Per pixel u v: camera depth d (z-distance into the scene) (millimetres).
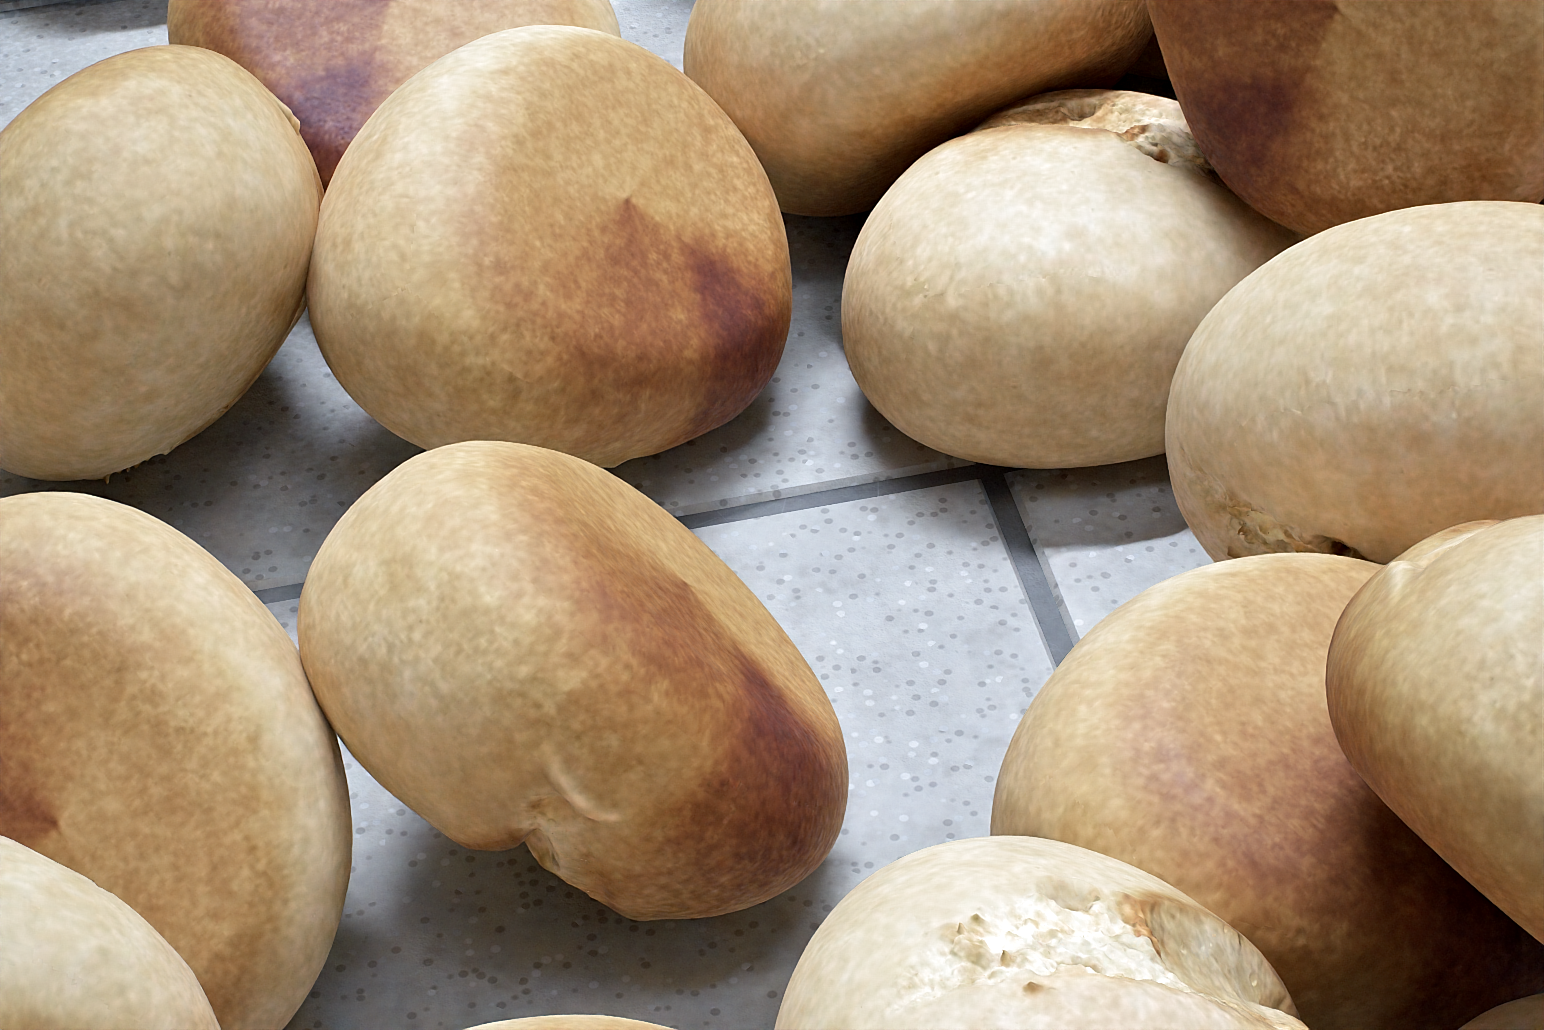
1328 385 572
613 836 547
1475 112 613
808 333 707
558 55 658
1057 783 538
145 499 679
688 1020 577
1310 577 564
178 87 626
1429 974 534
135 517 558
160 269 616
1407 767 472
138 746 542
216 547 668
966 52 669
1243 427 584
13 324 622
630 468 679
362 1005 583
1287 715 545
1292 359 577
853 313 662
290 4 709
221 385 646
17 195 618
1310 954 528
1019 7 667
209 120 625
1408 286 570
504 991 584
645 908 561
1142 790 532
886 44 668
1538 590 468
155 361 625
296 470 683
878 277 654
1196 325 644
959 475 675
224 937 543
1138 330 641
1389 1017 537
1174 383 609
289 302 648
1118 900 484
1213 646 549
